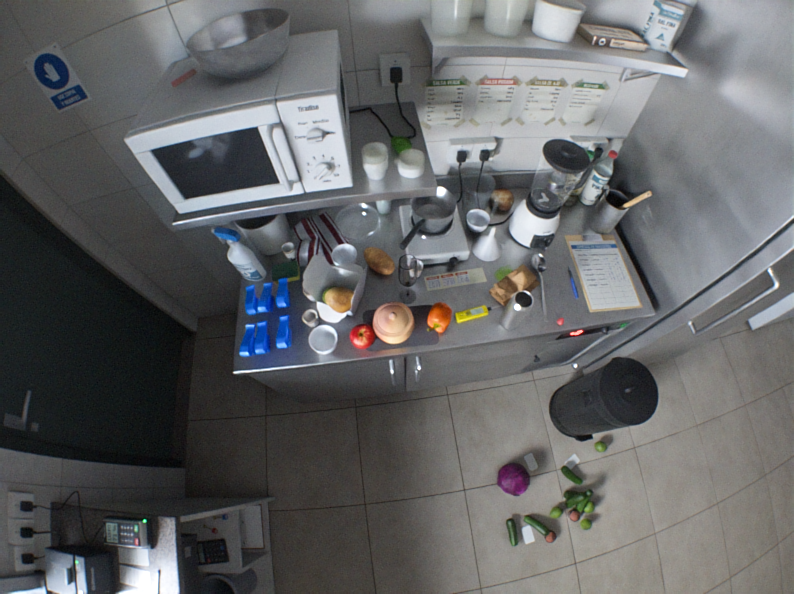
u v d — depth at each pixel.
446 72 0.905
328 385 1.362
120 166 0.965
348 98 0.942
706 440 1.653
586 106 1.041
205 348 1.951
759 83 0.567
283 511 1.541
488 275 1.172
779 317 1.798
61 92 0.666
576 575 1.371
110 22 0.568
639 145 1.100
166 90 0.610
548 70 0.916
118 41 0.619
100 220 1.153
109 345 1.317
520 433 1.734
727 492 1.488
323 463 1.663
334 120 0.611
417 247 1.150
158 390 1.638
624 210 1.133
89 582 0.566
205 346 1.957
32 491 0.686
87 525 0.728
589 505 1.491
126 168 0.980
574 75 0.932
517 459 1.670
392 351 1.044
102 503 0.958
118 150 0.909
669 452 1.640
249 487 1.590
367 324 1.023
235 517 1.159
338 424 1.760
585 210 1.324
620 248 1.235
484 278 1.165
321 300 1.062
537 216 1.106
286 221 1.174
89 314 1.212
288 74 0.604
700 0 0.637
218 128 0.573
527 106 1.033
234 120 0.566
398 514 1.549
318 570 1.409
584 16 0.754
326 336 1.056
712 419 1.711
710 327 0.939
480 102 1.007
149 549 0.713
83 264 1.165
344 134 0.661
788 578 1.123
